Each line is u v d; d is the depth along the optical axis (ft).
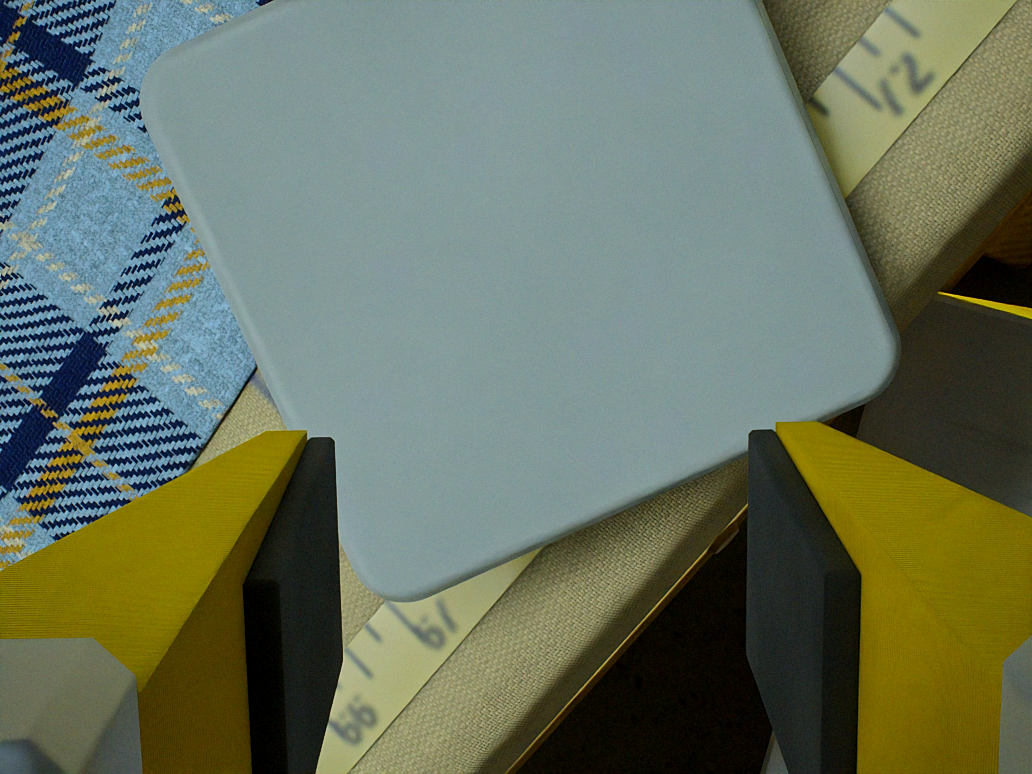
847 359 0.963
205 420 1.135
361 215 0.949
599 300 0.957
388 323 0.957
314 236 0.950
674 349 0.961
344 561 1.106
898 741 0.287
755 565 0.408
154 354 1.149
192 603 0.271
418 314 0.957
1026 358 1.463
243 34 0.935
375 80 0.939
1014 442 1.468
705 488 1.036
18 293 1.189
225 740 0.295
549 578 1.057
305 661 0.353
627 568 1.051
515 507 0.973
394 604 1.092
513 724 1.095
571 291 0.956
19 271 1.188
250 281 0.953
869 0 0.981
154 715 0.238
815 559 0.325
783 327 0.960
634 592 1.068
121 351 1.159
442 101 0.941
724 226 0.952
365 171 0.946
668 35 0.937
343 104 0.940
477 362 0.961
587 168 0.947
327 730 1.110
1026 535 0.304
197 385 1.137
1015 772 0.207
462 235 0.951
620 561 1.048
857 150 0.984
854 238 0.958
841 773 0.322
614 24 0.936
